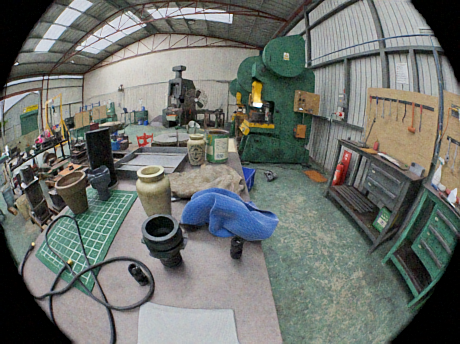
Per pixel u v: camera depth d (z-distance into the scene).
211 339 0.099
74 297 0.071
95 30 3.120
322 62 2.463
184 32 6.503
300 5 2.490
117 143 3.050
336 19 1.592
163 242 0.178
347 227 1.315
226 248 0.274
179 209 0.377
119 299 0.123
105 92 7.315
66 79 4.737
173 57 7.087
